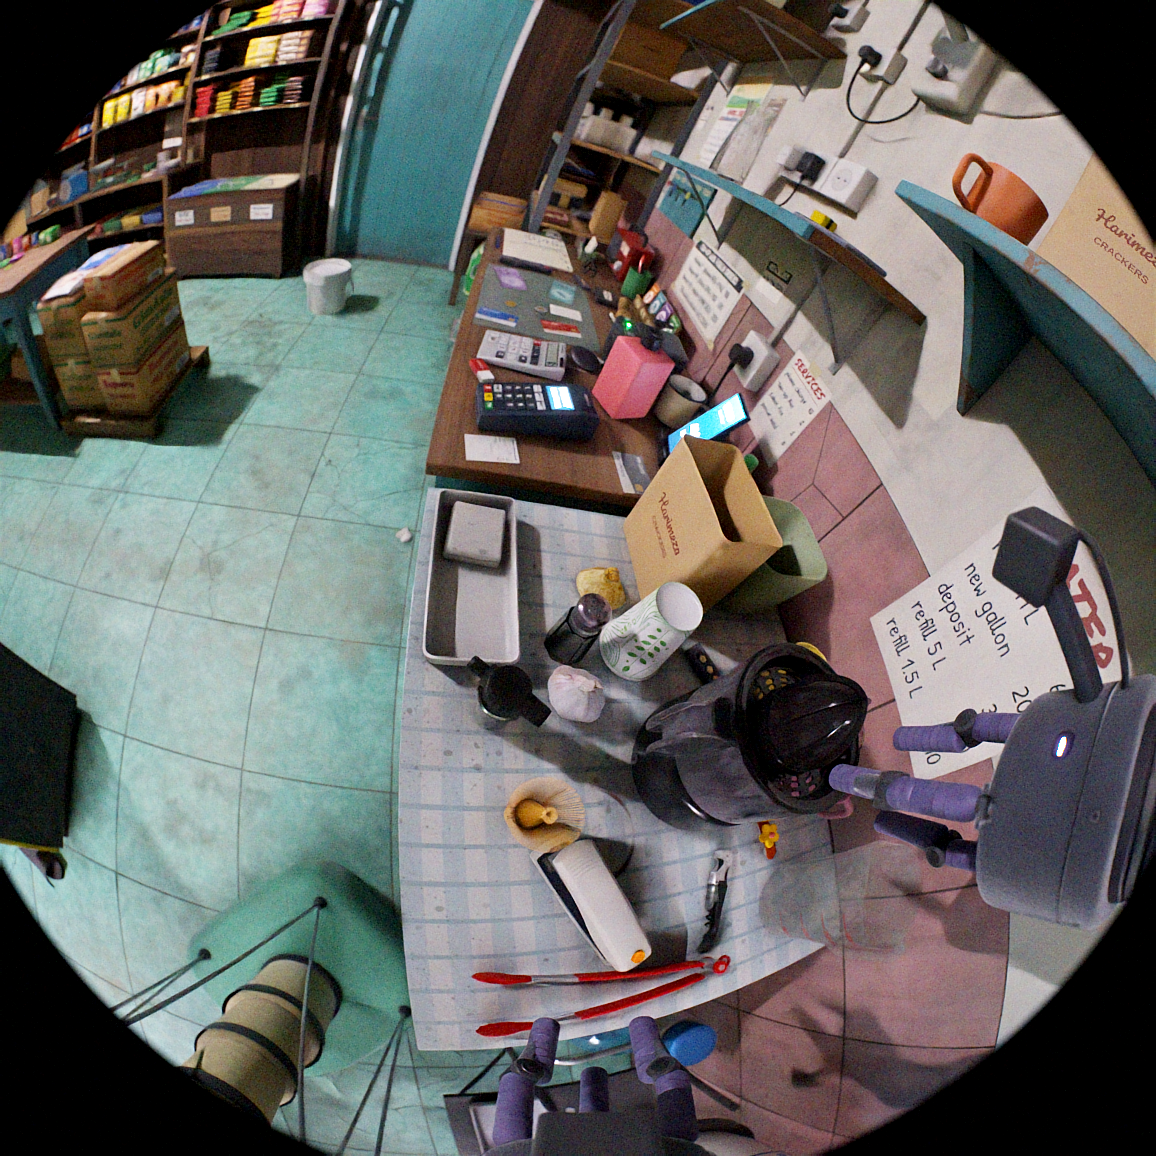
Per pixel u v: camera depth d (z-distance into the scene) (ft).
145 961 1.104
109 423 3.315
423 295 7.361
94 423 3.207
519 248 3.689
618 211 4.265
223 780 2.495
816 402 1.939
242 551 3.634
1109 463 0.597
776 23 1.141
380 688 3.492
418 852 1.017
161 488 3.545
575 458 2.148
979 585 1.078
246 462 4.168
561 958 0.935
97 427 3.288
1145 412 0.294
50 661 2.033
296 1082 0.511
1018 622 0.910
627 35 2.315
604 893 0.915
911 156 1.099
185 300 5.321
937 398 1.274
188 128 3.177
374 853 2.691
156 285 2.876
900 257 1.350
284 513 4.041
